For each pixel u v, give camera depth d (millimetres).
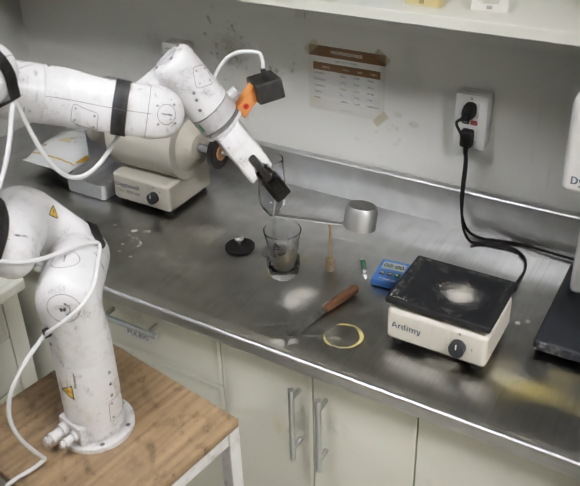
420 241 1743
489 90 1646
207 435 1285
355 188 1894
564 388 1328
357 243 1744
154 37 2066
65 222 1216
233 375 1584
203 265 1688
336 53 1799
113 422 1268
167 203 1852
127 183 1895
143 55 2114
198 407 1341
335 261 1685
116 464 1238
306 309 1541
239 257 1710
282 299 1573
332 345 1445
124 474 1220
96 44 2188
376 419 1423
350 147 1892
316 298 1572
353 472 1520
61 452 1263
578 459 1195
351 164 1874
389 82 1761
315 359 1413
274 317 1523
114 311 1704
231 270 1668
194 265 1689
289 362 1427
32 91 1124
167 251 1741
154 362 1708
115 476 1217
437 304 1369
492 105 1650
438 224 1803
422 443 1388
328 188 1937
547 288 1576
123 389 1386
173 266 1688
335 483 1564
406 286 1418
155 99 1169
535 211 1673
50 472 1228
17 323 1828
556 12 1345
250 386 1571
